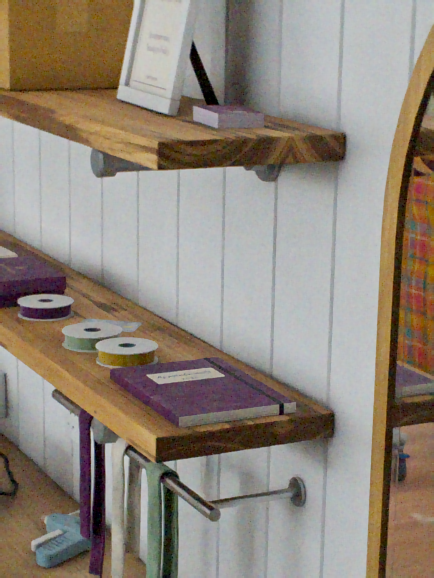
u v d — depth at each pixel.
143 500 2.289
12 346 2.043
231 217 1.923
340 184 1.673
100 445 2.096
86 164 2.356
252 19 1.817
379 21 1.568
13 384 2.804
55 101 1.890
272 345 1.863
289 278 1.801
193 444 1.656
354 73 1.623
